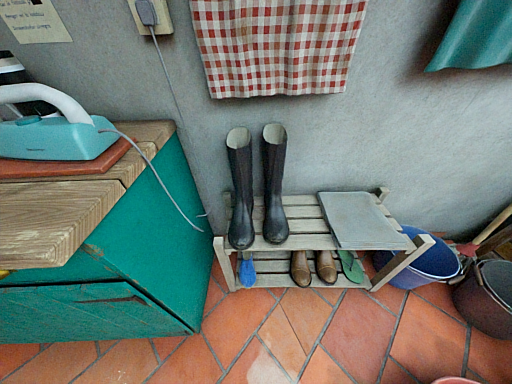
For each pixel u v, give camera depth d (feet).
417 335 2.787
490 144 2.408
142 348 2.788
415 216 3.414
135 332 2.394
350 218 2.461
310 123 2.181
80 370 2.661
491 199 3.099
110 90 1.945
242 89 1.715
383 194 2.768
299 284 3.002
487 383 2.433
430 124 2.217
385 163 2.595
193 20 1.427
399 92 1.971
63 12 1.555
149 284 1.619
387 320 2.922
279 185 2.241
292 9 1.376
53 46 1.706
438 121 2.193
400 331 2.823
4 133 1.269
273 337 2.799
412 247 2.199
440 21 1.604
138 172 1.452
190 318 2.517
